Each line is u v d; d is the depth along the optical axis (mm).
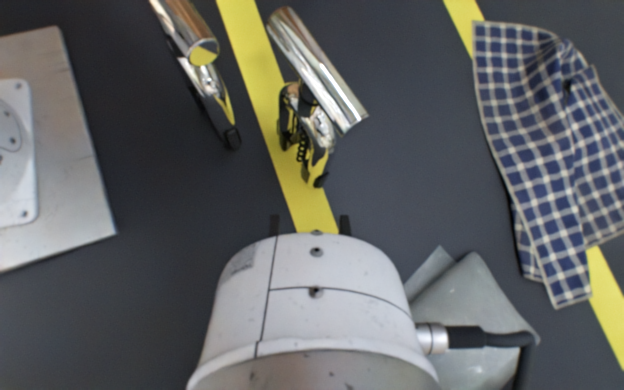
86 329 272
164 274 287
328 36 351
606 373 320
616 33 401
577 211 335
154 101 314
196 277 290
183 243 294
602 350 324
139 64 319
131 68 318
